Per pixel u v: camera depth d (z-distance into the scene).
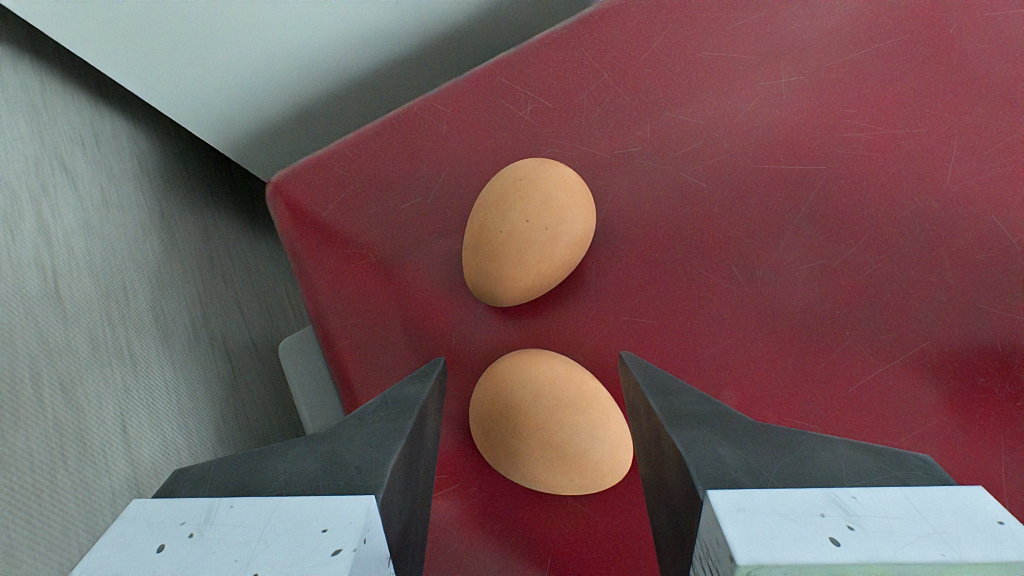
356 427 0.092
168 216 0.318
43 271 0.215
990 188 0.170
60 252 0.228
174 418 0.244
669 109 0.193
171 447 0.234
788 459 0.074
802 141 0.183
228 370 0.301
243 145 0.320
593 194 0.191
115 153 0.298
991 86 0.177
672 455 0.082
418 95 0.352
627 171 0.191
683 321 0.176
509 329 0.185
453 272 0.193
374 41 0.292
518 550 0.169
